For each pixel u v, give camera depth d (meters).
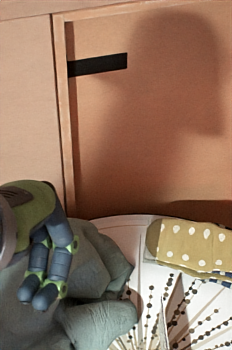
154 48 1.229
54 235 0.674
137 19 1.175
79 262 1.272
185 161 1.468
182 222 1.403
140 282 1.388
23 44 1.124
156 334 1.335
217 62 1.282
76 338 1.253
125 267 1.359
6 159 1.309
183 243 1.373
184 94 1.325
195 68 1.282
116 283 1.353
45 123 1.261
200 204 1.588
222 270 1.351
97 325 1.256
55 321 1.276
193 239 1.379
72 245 0.687
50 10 1.087
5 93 1.192
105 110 1.315
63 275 0.680
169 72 1.277
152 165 1.457
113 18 1.164
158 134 1.392
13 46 1.123
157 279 1.391
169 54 1.245
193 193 1.554
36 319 1.250
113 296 1.331
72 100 1.280
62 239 0.678
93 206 1.518
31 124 1.256
